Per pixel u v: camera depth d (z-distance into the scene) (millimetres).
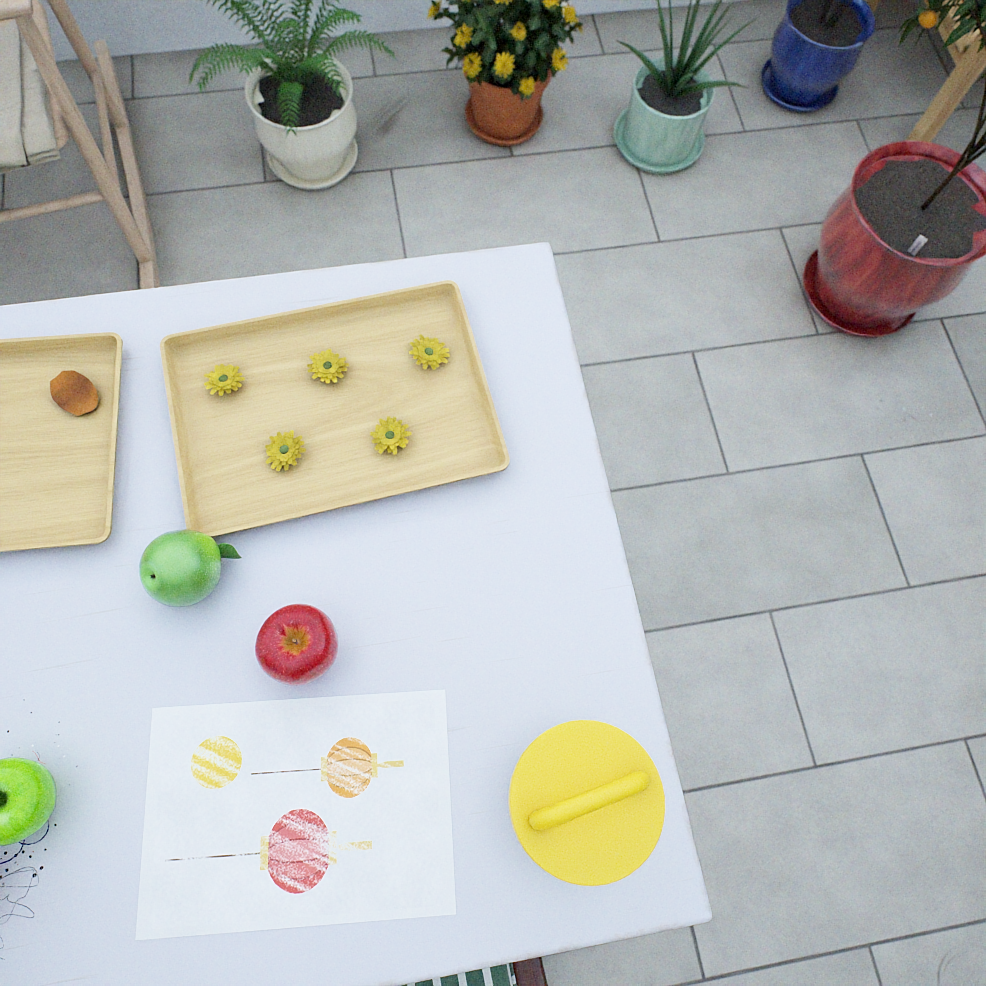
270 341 993
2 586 875
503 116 1952
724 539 1696
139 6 1980
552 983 1398
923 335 1895
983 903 1472
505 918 784
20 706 833
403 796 818
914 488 1756
